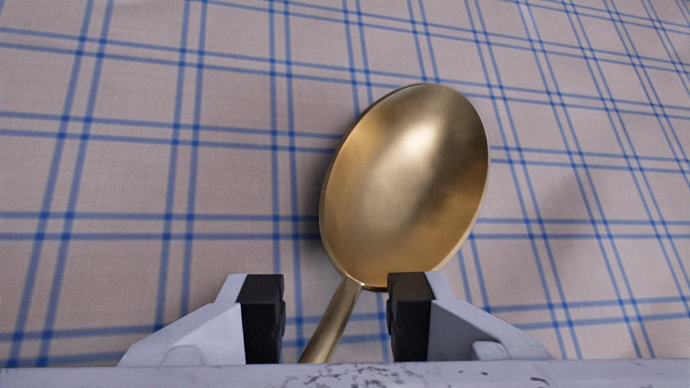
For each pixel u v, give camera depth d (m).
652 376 0.058
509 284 0.146
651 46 0.234
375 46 0.176
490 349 0.075
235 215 0.130
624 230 0.171
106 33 0.144
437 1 0.199
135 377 0.059
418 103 0.150
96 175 0.123
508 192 0.163
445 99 0.151
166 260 0.119
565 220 0.165
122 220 0.120
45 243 0.112
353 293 0.110
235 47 0.156
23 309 0.105
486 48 0.195
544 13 0.219
